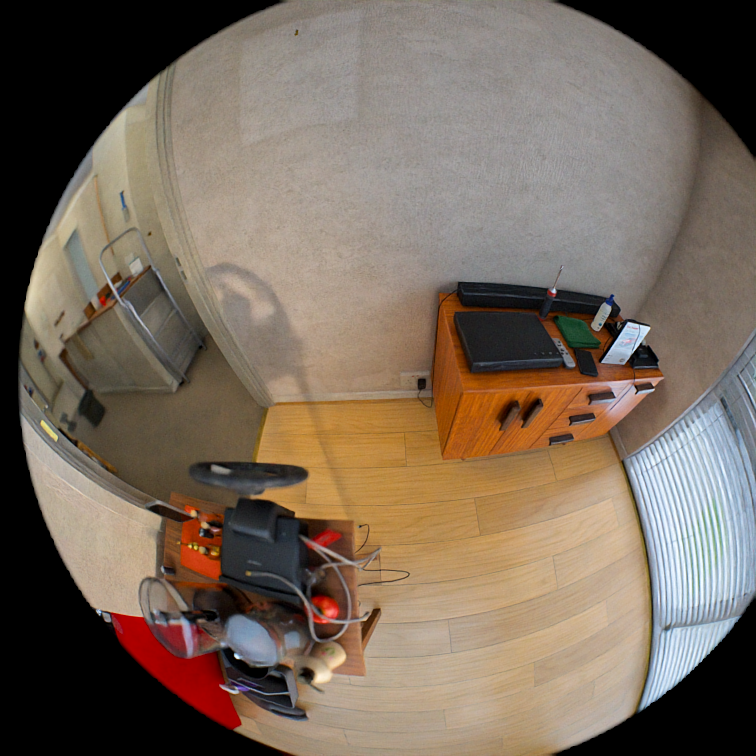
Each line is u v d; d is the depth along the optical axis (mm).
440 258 808
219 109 232
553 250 780
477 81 318
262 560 339
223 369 1519
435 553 921
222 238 604
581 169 512
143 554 245
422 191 616
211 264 666
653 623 416
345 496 1070
